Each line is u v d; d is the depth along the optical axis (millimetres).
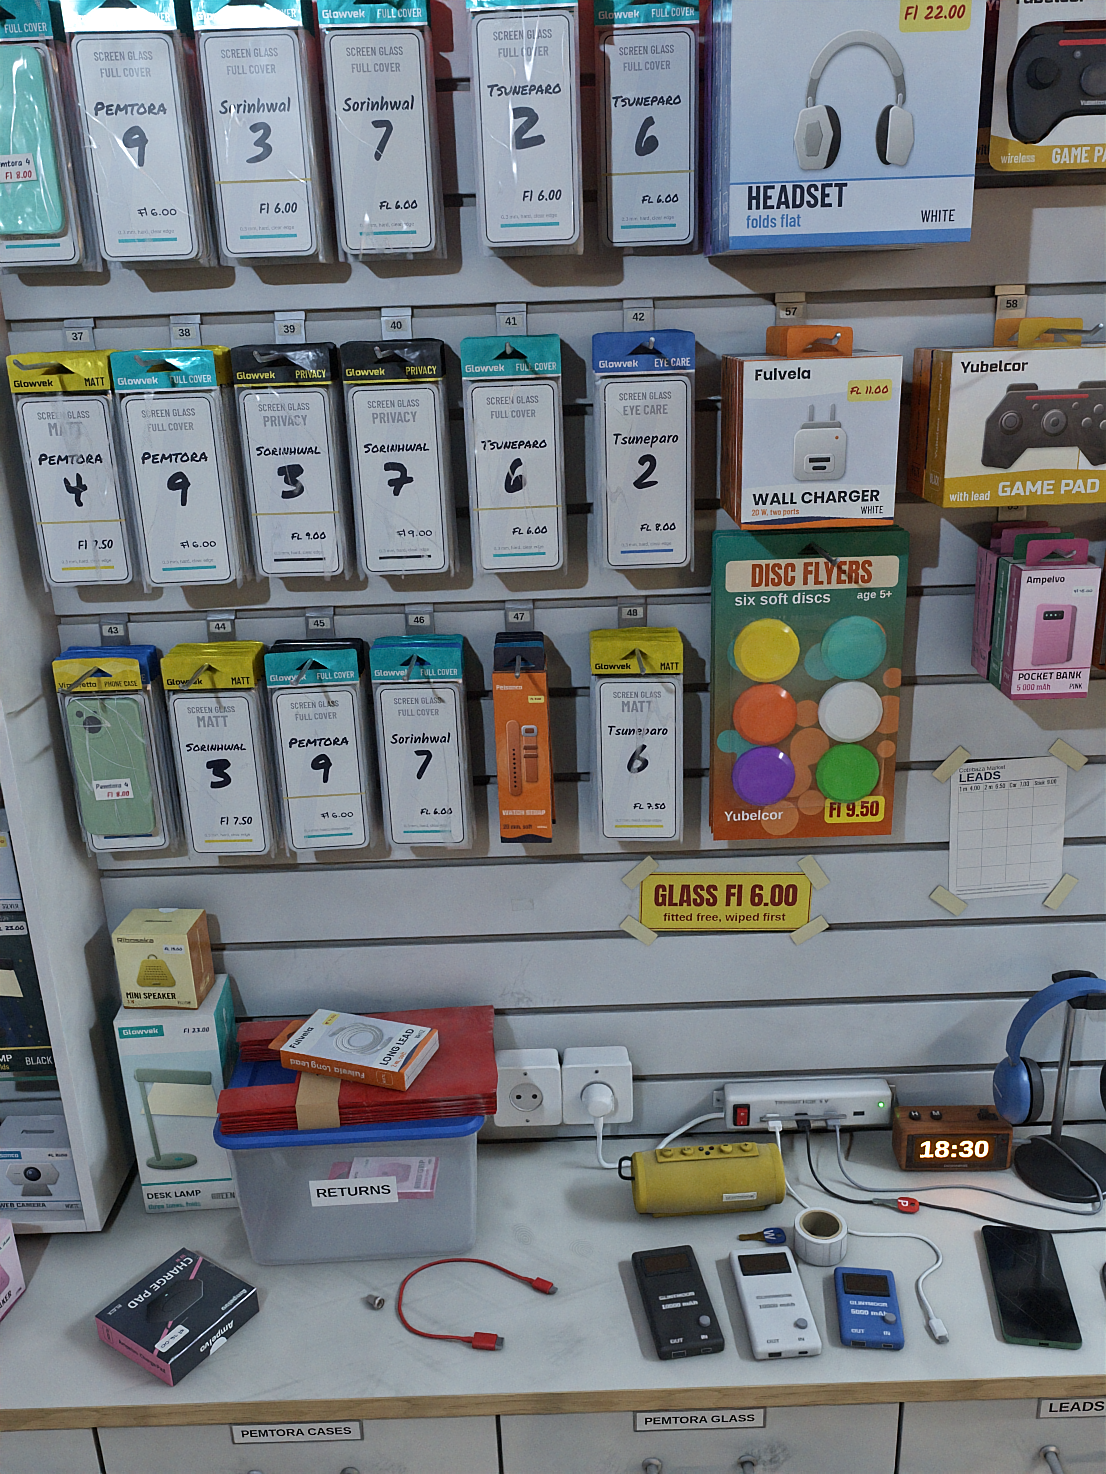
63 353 1177
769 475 1130
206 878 1434
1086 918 1474
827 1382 1201
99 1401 1207
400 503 1223
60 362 1179
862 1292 1284
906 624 1341
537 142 1074
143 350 1157
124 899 1442
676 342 1167
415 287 1225
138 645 1327
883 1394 1203
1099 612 1320
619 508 1214
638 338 1165
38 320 1244
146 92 1087
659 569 1319
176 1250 1397
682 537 1225
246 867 1443
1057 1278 1304
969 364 1120
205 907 1447
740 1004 1508
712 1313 1265
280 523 1236
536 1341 1259
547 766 1297
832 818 1359
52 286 1222
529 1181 1486
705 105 1150
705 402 1275
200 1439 1240
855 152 1011
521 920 1455
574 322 1237
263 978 1478
